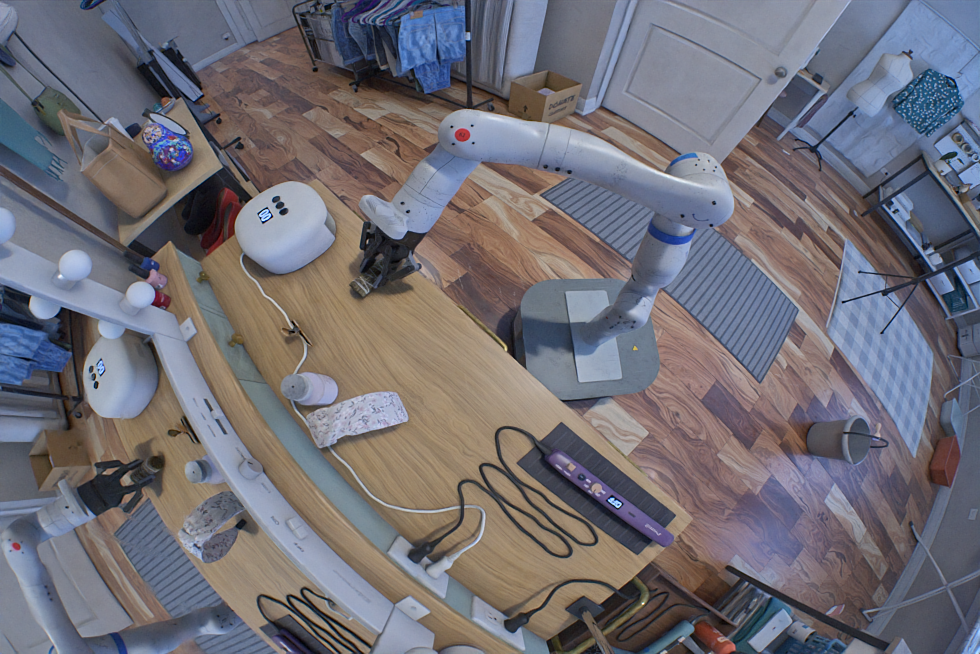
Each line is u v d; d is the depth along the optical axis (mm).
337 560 309
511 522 436
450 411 495
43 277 171
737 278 1448
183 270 468
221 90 2185
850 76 1186
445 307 554
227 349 453
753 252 1518
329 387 466
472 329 541
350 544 328
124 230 459
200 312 437
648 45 1266
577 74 1614
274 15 2488
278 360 515
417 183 386
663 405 1231
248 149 1754
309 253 556
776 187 1749
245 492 290
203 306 472
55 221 283
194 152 535
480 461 470
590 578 399
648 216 1557
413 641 245
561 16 1276
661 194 334
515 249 1462
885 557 803
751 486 1091
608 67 1517
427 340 534
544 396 506
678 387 1257
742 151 1867
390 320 544
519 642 304
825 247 1584
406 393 503
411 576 333
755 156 1863
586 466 465
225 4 1957
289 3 2461
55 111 247
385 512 436
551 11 1277
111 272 410
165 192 474
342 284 566
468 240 1474
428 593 310
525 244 1473
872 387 1235
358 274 573
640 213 1561
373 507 438
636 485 453
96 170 314
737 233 1559
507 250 1459
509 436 484
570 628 410
